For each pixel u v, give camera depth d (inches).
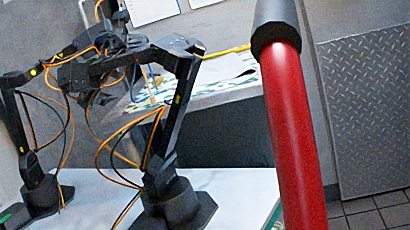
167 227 35.89
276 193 36.25
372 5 57.74
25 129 82.38
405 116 63.85
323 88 64.96
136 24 67.75
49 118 80.15
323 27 60.80
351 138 67.49
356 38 60.32
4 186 85.49
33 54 74.83
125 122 49.50
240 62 51.96
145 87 59.98
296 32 8.79
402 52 59.62
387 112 64.24
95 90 35.63
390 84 62.19
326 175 73.31
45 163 85.06
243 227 33.23
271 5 9.94
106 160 81.78
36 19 71.71
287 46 8.78
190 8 65.01
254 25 9.60
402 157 66.98
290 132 8.23
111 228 38.37
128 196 45.66
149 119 48.73
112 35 42.32
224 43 66.76
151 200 36.01
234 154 75.07
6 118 91.10
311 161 8.18
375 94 63.42
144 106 49.90
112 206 44.62
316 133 70.28
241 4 63.46
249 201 36.58
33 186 48.25
